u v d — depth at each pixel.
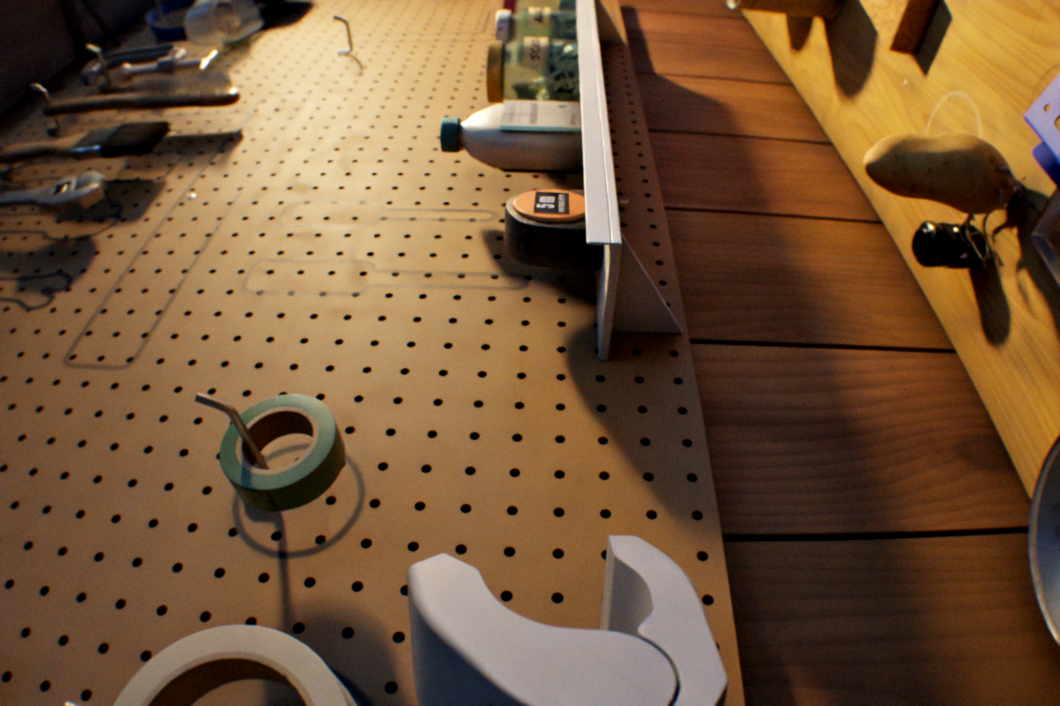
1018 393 0.415
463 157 0.645
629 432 0.406
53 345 0.449
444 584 0.235
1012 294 0.425
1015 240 0.421
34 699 0.271
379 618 0.318
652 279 0.513
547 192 0.474
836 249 0.596
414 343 0.458
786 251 0.591
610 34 0.882
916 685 0.315
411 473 0.381
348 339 0.459
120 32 1.078
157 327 0.465
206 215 0.572
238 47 0.896
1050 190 0.381
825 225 0.624
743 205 0.644
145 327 0.465
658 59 0.924
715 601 0.327
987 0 0.433
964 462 0.422
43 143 0.621
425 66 0.820
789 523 0.390
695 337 0.507
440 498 0.370
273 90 0.773
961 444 0.433
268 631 0.253
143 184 0.615
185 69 0.840
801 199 0.657
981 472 0.416
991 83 0.439
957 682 0.314
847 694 0.314
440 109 0.725
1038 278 0.396
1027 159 0.404
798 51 0.850
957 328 0.495
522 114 0.556
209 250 0.534
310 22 0.968
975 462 0.422
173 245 0.539
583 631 0.205
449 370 0.440
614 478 0.382
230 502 0.362
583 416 0.414
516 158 0.554
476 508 0.366
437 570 0.248
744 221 0.623
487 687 0.186
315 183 0.609
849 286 0.557
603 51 0.868
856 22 0.667
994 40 0.430
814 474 0.416
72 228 0.561
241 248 0.535
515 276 0.512
